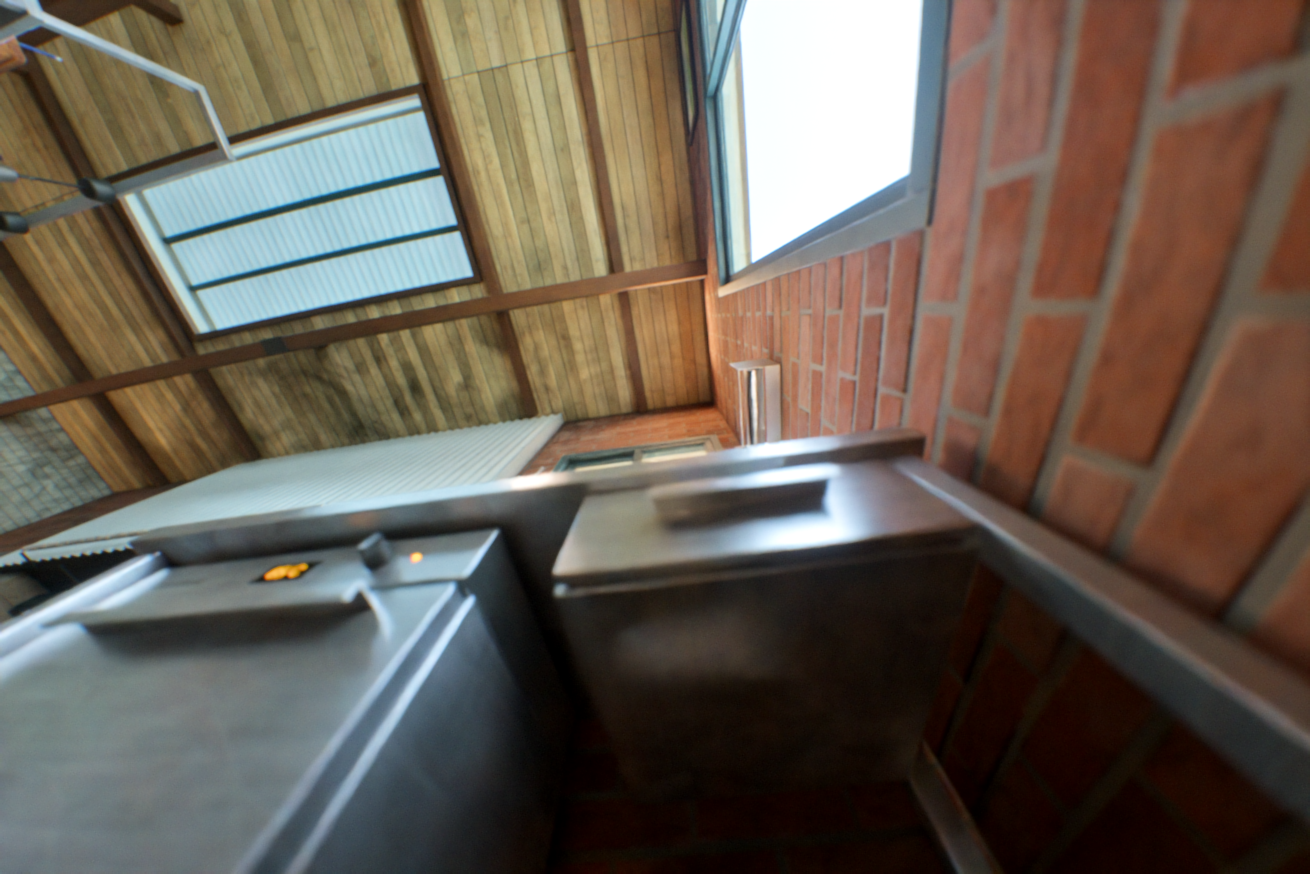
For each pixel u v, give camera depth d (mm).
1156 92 195
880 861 429
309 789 192
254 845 165
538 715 465
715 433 2064
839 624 323
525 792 405
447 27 1858
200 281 2528
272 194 2310
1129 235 223
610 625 322
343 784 213
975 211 336
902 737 403
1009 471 340
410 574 371
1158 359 217
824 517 323
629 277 2092
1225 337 187
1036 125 265
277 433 2876
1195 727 164
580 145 2101
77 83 1882
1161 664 177
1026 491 325
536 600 516
